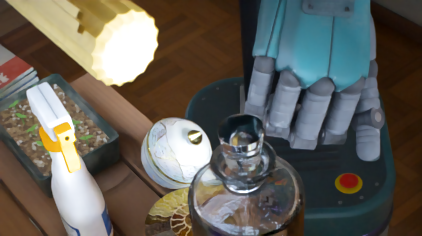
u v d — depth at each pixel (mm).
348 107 496
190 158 851
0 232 913
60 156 757
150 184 927
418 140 1664
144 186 921
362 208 1269
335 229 1298
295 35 474
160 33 2072
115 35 195
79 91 1059
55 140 697
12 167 983
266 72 489
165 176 857
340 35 474
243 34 1299
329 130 512
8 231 912
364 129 506
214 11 2095
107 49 196
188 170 853
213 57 1967
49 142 738
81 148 930
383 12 1914
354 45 475
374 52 500
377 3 1925
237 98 1494
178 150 847
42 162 926
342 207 1276
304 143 518
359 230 1304
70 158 718
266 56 483
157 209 876
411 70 1810
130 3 201
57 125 686
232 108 1478
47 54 2098
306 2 472
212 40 2013
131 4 201
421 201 1555
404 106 1737
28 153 941
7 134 969
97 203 796
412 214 1538
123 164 952
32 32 2178
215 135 1437
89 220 800
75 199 785
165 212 871
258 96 503
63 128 680
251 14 1251
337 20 473
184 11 2118
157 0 2175
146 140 864
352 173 1320
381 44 1888
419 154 1637
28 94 724
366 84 503
